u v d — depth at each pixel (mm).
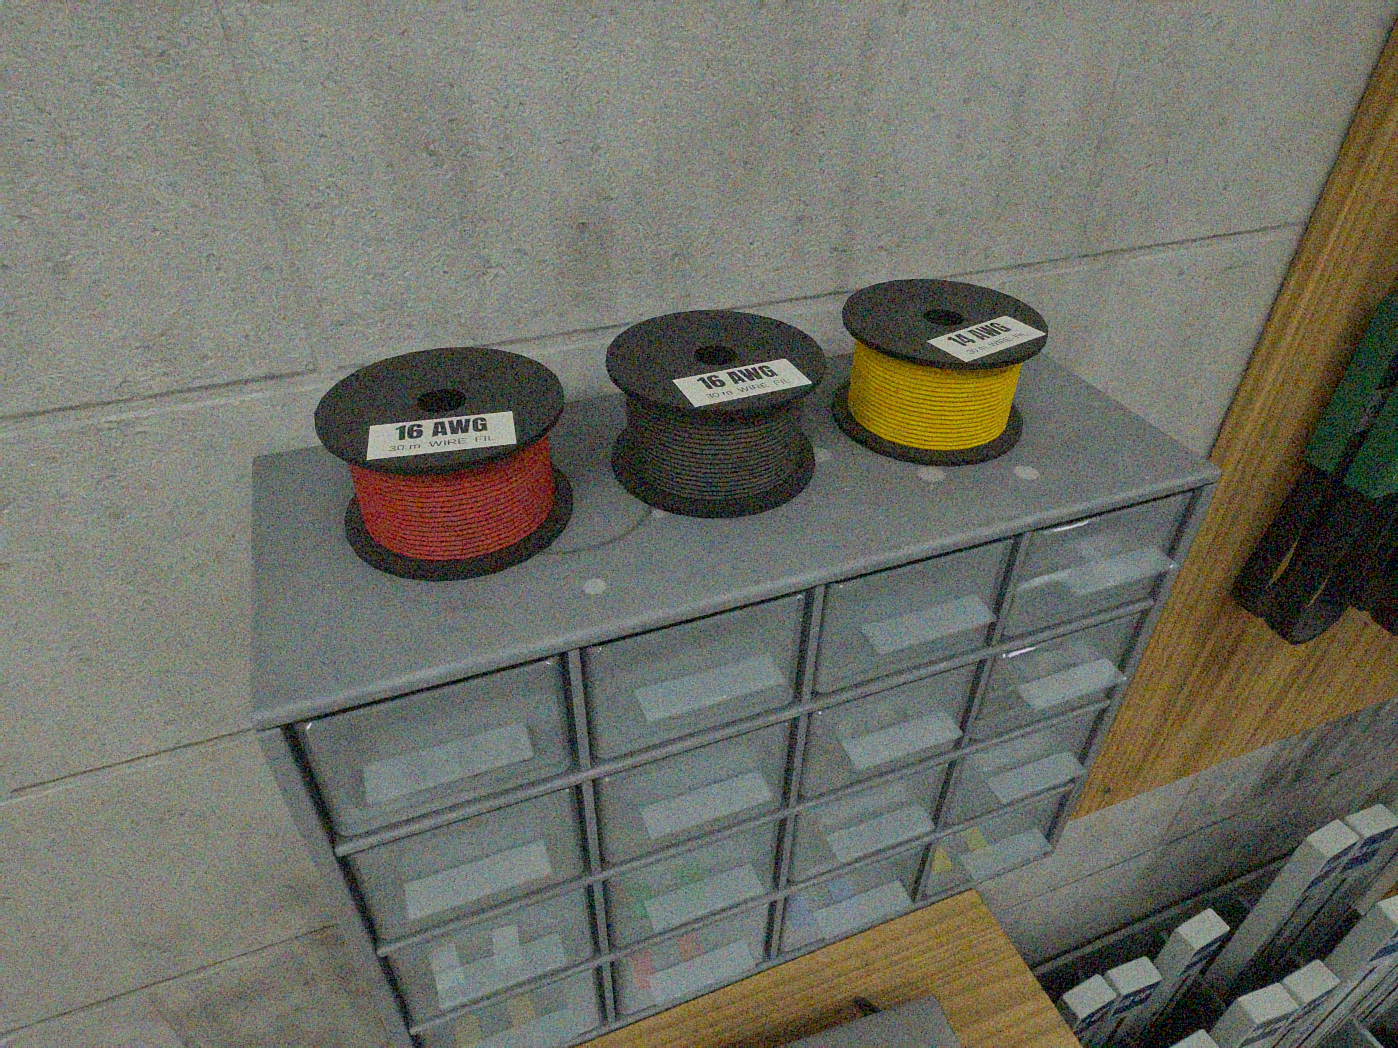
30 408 349
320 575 326
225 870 533
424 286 378
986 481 382
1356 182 523
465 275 382
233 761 487
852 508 365
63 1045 569
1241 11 451
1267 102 491
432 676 291
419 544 325
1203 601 745
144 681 438
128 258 332
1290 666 888
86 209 318
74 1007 553
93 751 450
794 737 396
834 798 430
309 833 311
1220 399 630
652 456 361
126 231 327
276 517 354
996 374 377
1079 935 1195
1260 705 917
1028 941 1134
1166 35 442
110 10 290
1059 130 451
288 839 538
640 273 411
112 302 338
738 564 335
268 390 379
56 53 291
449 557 328
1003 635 415
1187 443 646
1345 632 891
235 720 472
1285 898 1059
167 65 303
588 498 368
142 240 330
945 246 466
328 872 326
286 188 338
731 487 359
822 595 343
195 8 297
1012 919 1068
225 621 435
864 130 412
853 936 913
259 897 557
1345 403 612
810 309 458
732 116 385
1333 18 475
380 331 382
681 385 341
